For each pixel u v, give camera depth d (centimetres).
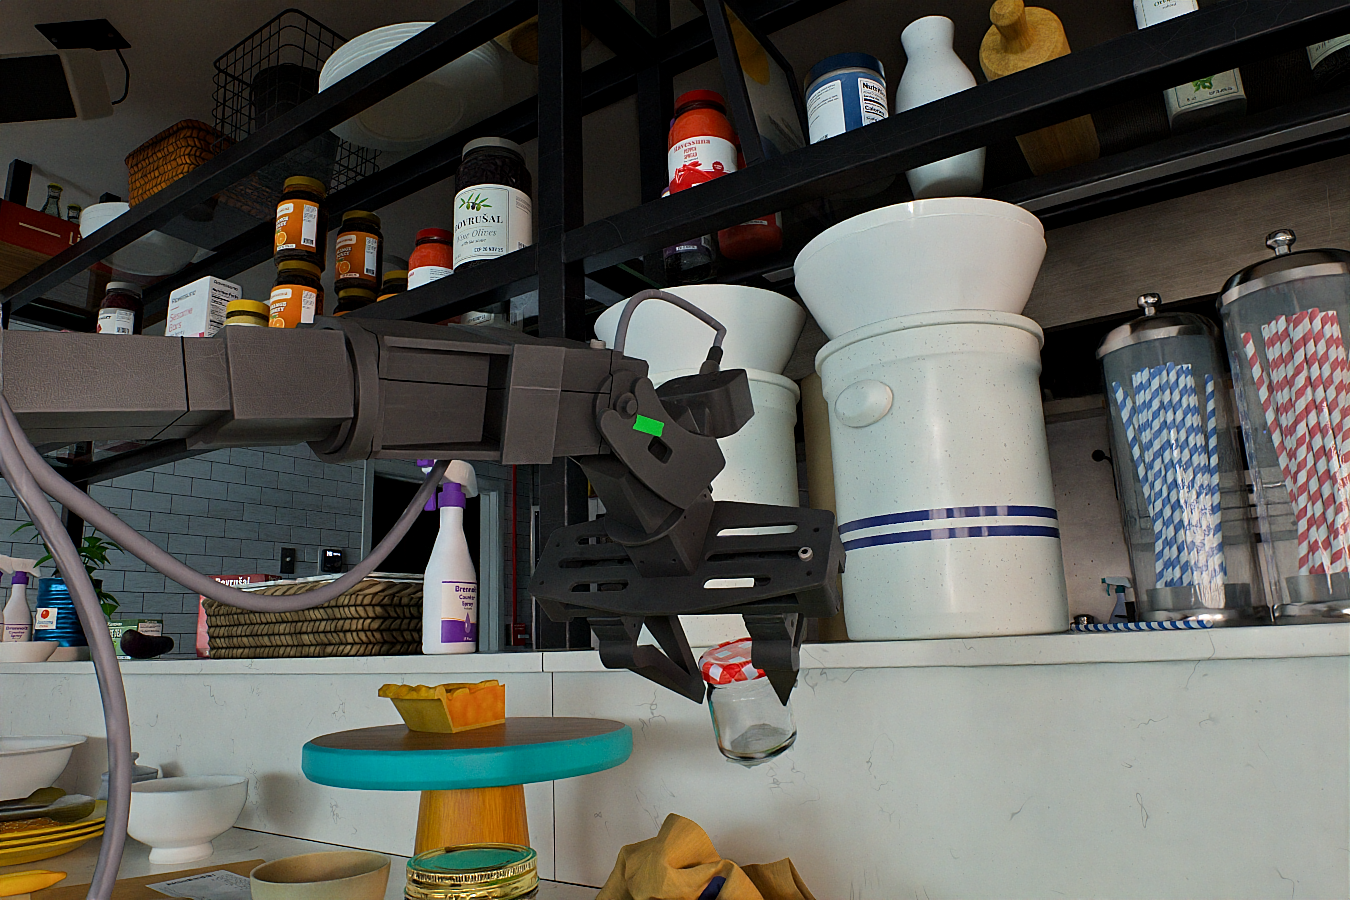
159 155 166.2
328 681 107.5
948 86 91.8
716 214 88.5
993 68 75.5
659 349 87.5
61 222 190.0
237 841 104.8
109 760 20.2
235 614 121.9
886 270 74.3
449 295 109.0
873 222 74.3
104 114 162.4
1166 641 57.7
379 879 62.5
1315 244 201.7
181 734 124.1
